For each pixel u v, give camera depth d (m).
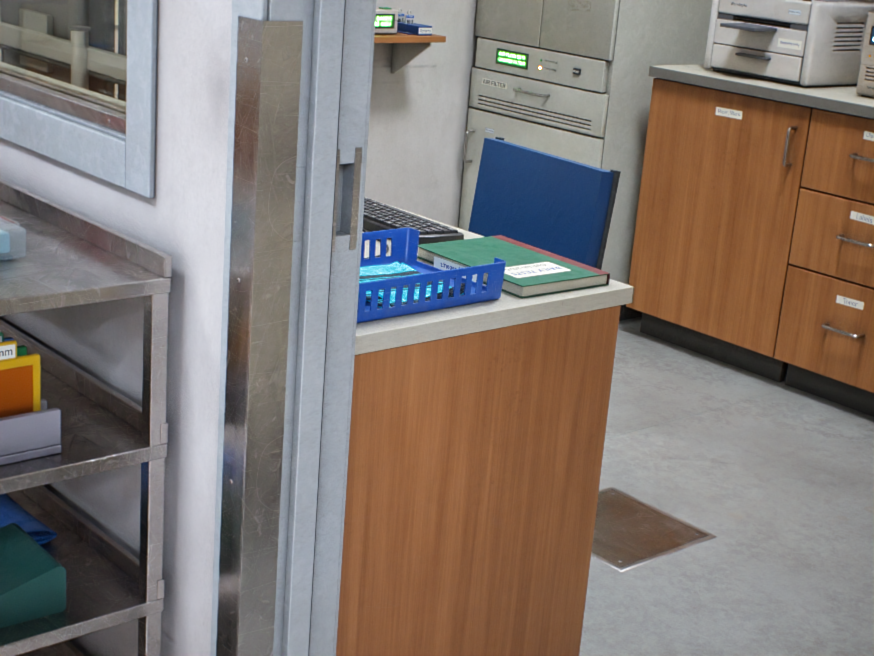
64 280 1.854
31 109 2.179
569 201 2.980
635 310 4.984
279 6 1.689
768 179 4.269
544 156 3.044
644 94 4.690
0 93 2.277
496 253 2.537
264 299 1.790
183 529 2.019
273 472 1.878
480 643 2.465
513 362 2.324
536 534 2.484
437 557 2.332
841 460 3.826
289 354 1.843
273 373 1.832
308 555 1.941
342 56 1.753
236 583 1.901
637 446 3.809
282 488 1.897
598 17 4.548
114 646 2.239
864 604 3.028
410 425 2.208
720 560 3.178
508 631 2.506
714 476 3.649
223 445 1.878
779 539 3.310
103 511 2.205
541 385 2.385
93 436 1.980
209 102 1.815
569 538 2.549
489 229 3.187
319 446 1.900
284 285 1.805
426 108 4.961
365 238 2.432
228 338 1.832
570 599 2.600
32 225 2.118
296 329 1.839
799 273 4.230
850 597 3.054
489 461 2.351
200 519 1.978
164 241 1.950
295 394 1.864
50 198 2.197
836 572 3.166
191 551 2.010
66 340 2.222
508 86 4.902
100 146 2.027
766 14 4.310
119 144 1.984
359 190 1.844
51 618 1.968
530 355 2.347
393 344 2.137
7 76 2.299
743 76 4.436
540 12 4.739
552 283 2.387
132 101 1.940
